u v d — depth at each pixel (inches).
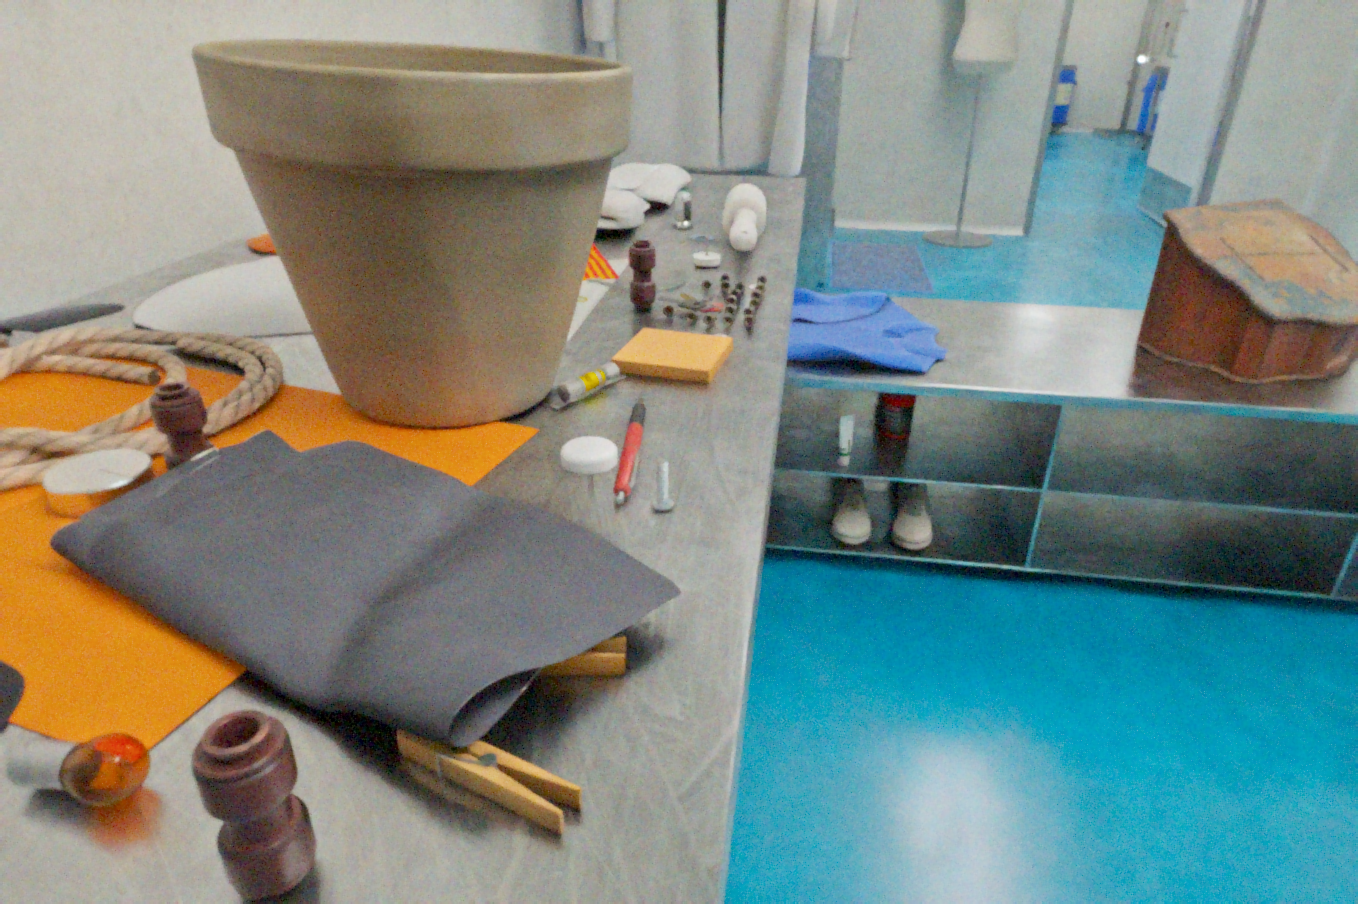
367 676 12.18
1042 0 176.25
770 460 20.60
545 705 13.14
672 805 11.51
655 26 87.56
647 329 27.84
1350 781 55.07
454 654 12.31
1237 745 57.64
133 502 17.33
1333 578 68.94
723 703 13.24
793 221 45.04
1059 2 175.99
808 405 80.62
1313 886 48.30
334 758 12.15
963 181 184.28
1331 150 179.97
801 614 69.51
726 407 23.33
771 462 20.59
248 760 9.31
